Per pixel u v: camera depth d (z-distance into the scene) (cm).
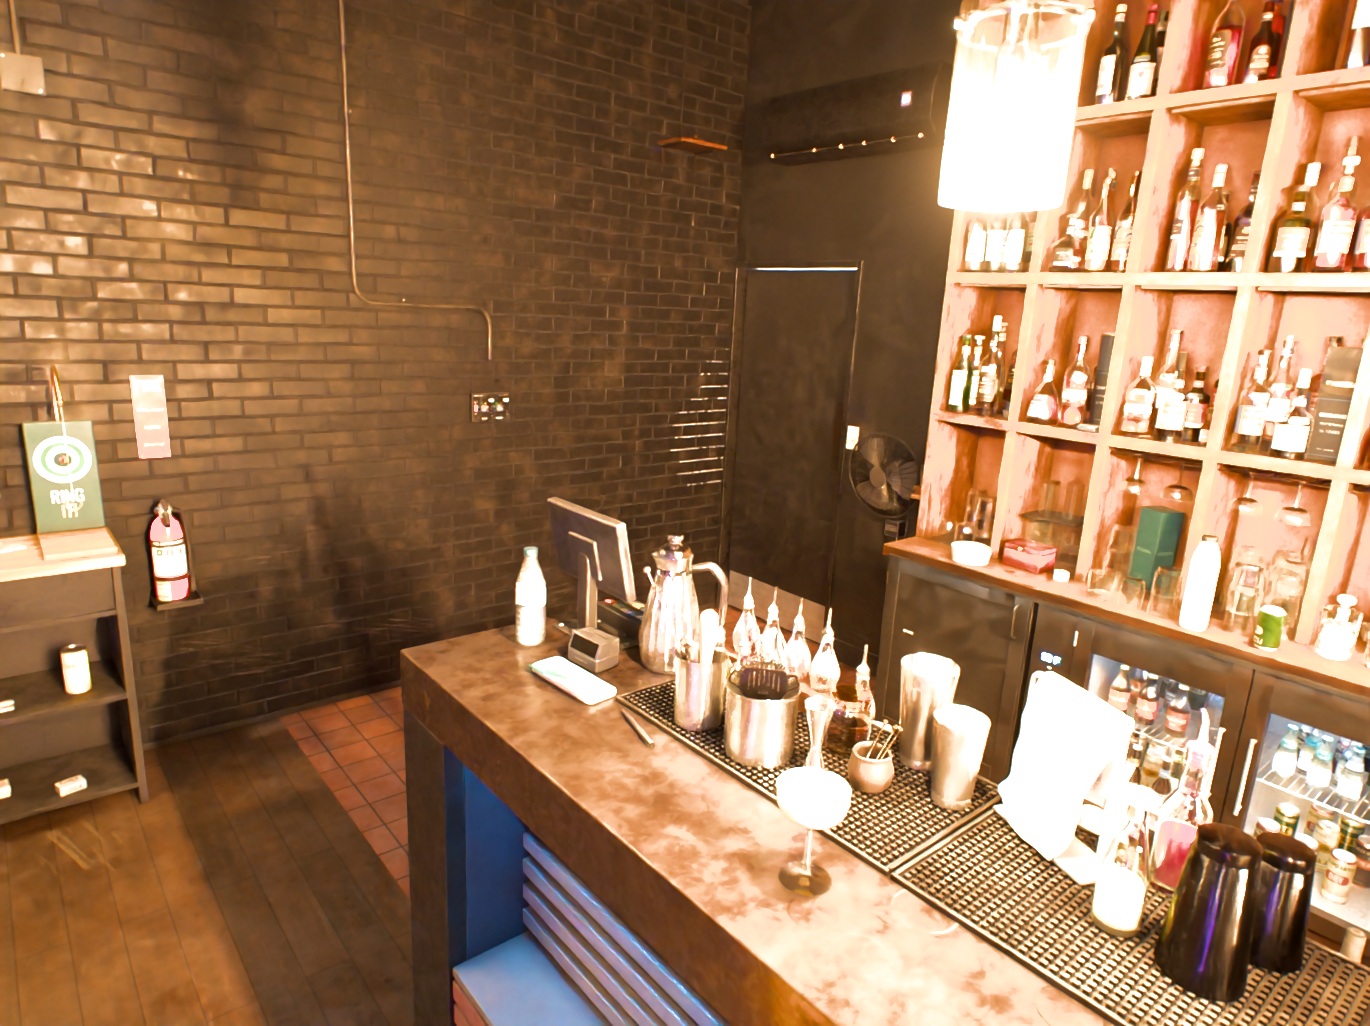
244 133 305.1
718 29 428.7
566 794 125.8
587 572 178.1
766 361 470.8
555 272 398.8
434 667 165.7
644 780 129.9
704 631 139.4
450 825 166.8
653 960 145.9
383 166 338.5
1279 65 259.0
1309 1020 90.1
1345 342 262.8
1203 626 257.9
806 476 458.1
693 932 104.8
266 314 322.7
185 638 328.8
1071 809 113.0
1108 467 294.2
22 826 279.4
